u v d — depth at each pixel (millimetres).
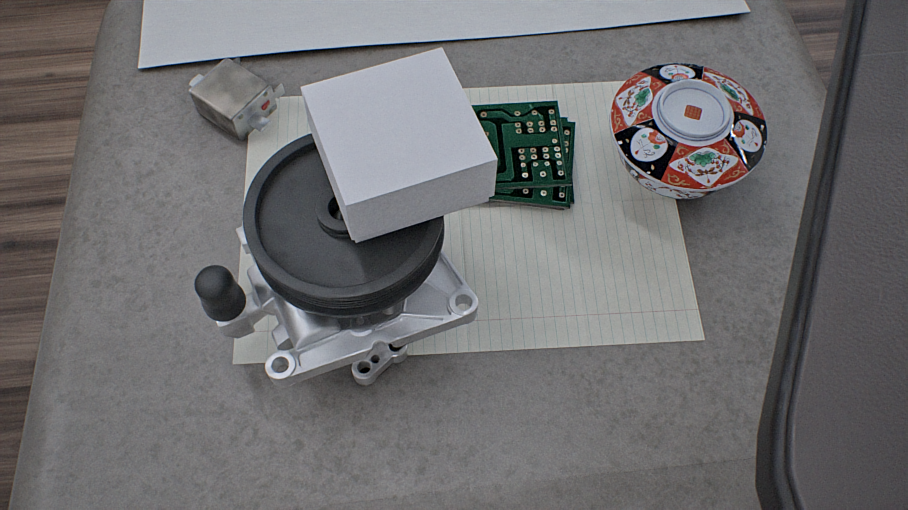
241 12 764
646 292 631
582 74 729
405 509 563
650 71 649
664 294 630
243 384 602
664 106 622
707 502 568
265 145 697
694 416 589
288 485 570
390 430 586
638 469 573
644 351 610
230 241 656
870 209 231
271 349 613
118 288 640
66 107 1457
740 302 627
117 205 675
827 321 216
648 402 593
